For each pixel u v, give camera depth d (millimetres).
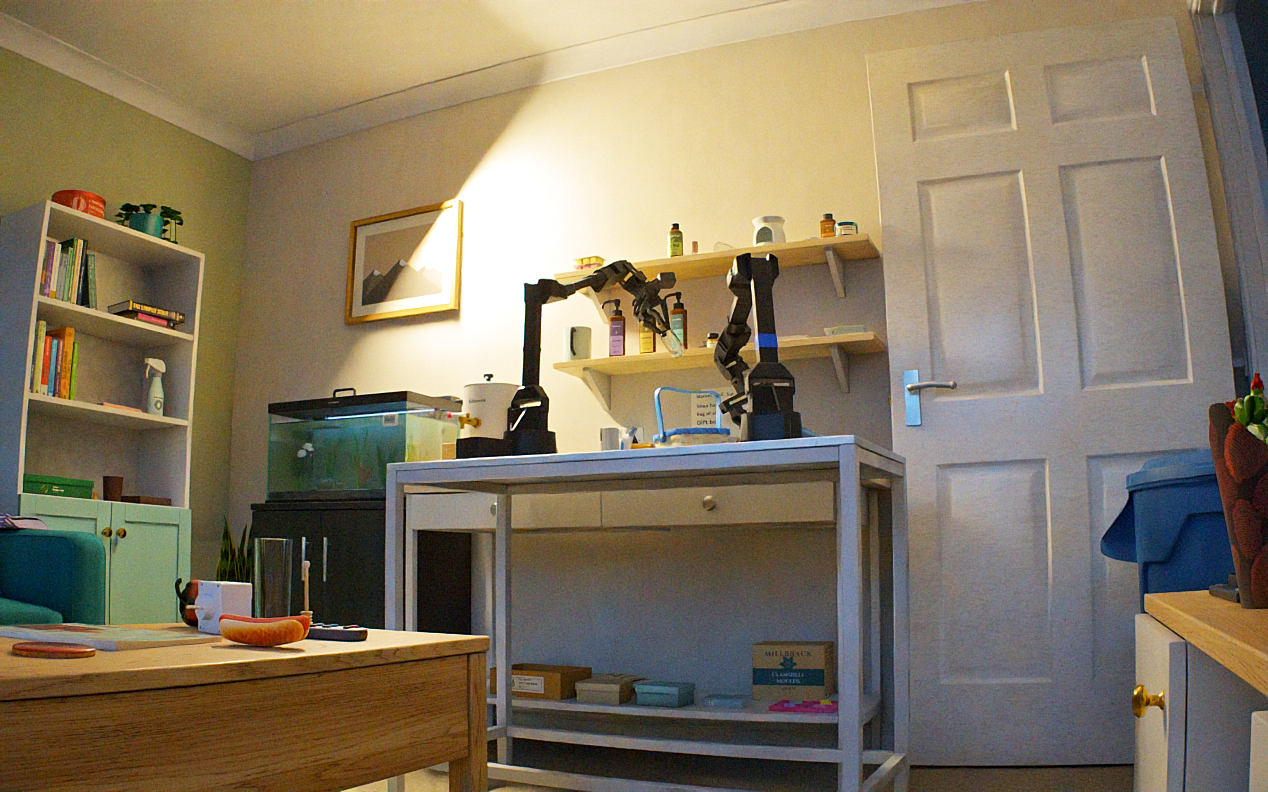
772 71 3059
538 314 2350
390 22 3094
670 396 3050
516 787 2343
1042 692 2343
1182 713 826
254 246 3911
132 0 2802
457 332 3413
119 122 3326
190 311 3312
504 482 2525
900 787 2009
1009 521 2445
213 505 3695
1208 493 1701
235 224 3892
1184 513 1747
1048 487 2414
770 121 3038
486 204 3441
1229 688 809
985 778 2265
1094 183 2459
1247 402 837
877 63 2759
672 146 3169
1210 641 670
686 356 2850
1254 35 2938
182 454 3230
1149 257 2375
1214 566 1692
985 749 2380
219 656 1057
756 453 1807
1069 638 2336
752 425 1865
